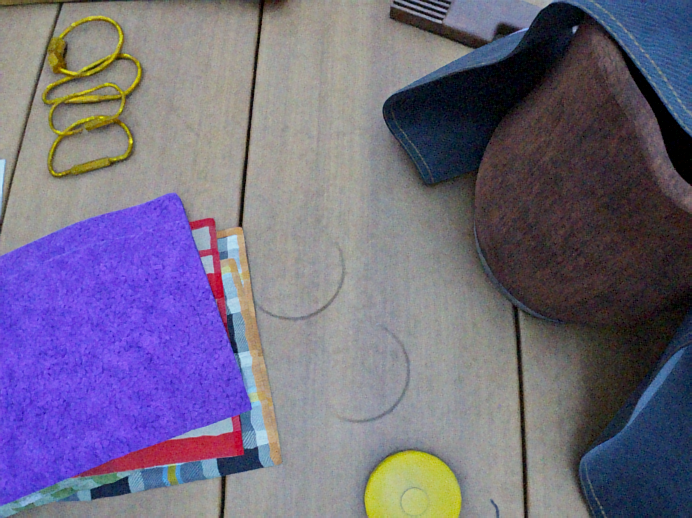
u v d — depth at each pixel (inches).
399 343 11.85
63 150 13.49
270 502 10.84
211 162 13.29
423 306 12.10
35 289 11.18
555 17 6.96
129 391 10.46
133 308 11.19
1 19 15.04
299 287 12.27
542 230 8.17
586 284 8.21
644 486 10.64
